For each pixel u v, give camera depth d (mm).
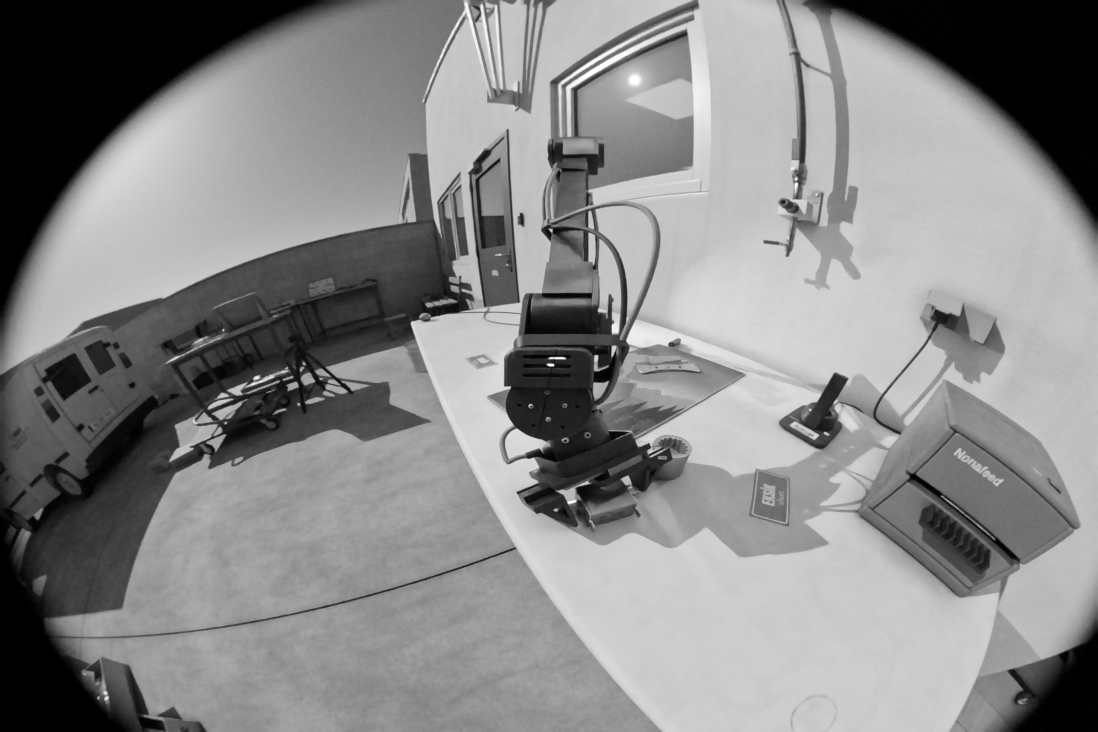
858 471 321
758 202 439
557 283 224
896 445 311
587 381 176
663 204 652
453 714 424
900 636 115
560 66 409
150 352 1808
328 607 660
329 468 1267
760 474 333
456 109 1227
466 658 592
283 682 358
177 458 1115
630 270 929
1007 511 84
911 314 307
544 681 543
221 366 2756
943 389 214
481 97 892
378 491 1156
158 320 1686
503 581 836
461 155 1611
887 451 353
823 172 272
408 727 357
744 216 493
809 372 571
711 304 732
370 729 318
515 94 686
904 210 200
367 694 424
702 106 337
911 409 374
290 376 1933
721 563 235
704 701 123
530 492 273
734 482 326
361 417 1684
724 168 434
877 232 276
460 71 788
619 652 170
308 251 2735
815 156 255
